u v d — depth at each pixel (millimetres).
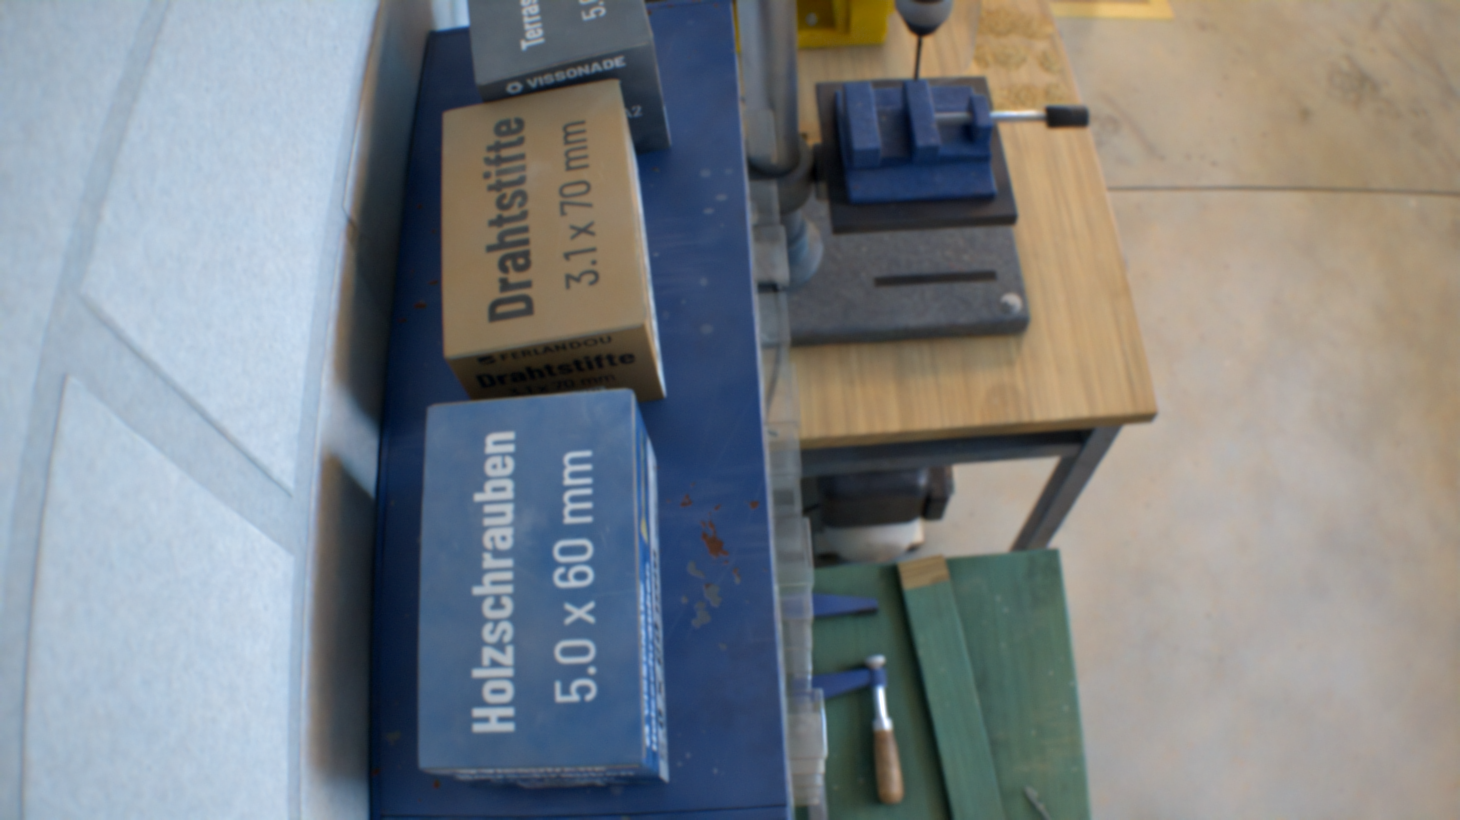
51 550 202
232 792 273
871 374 1159
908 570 1393
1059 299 1183
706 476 417
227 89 296
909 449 1260
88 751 206
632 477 354
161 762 238
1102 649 1812
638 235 404
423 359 442
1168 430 1953
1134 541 1879
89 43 216
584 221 391
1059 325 1171
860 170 999
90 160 221
